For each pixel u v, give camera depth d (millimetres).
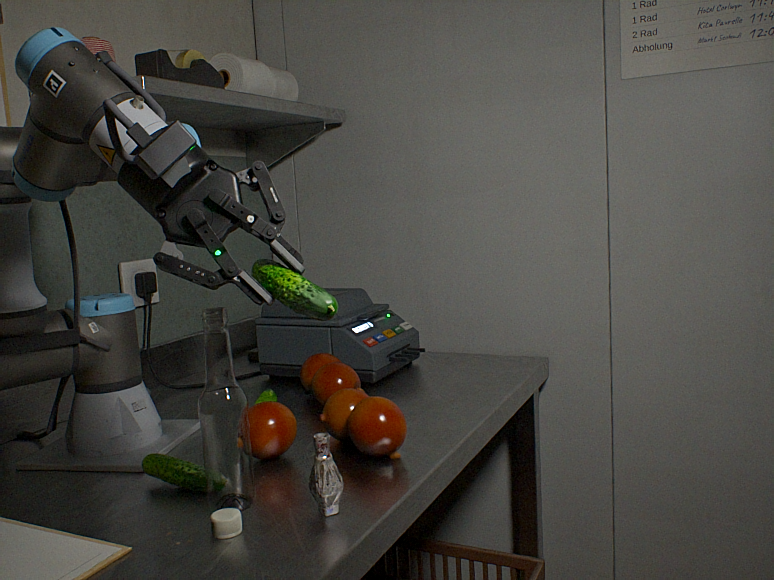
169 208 609
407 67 1433
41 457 927
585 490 1391
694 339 1260
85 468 892
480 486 1493
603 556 1393
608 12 1246
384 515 720
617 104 1262
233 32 1529
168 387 1278
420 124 1438
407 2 1413
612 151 1277
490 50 1352
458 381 1220
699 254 1236
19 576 627
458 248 1439
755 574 1268
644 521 1346
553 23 1292
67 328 890
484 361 1354
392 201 1491
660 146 1240
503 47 1339
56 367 882
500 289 1411
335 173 1544
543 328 1383
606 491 1372
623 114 1260
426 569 1584
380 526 707
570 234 1333
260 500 774
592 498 1386
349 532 686
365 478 818
